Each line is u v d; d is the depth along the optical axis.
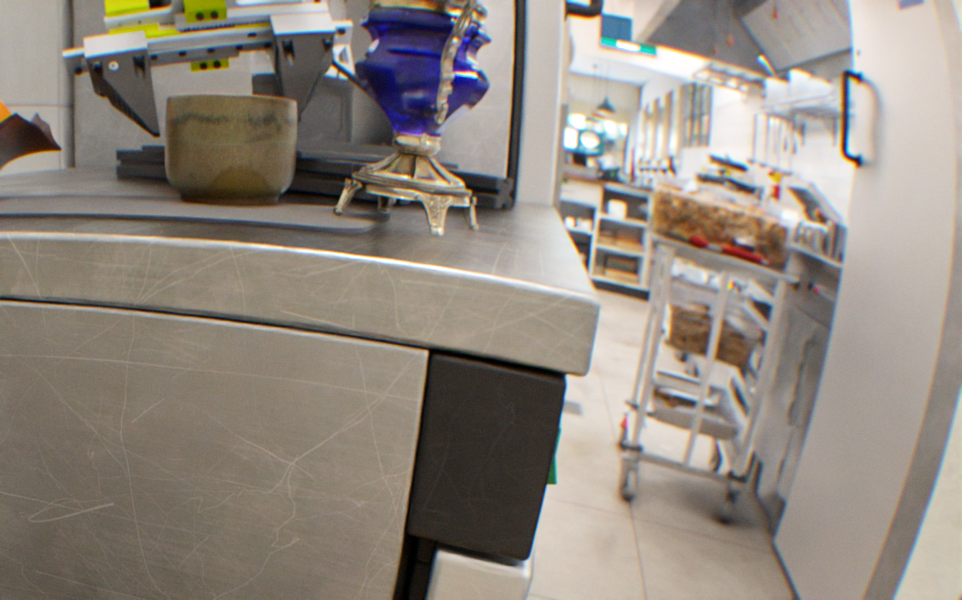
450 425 0.313
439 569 0.349
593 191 5.405
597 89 9.440
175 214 0.396
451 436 0.315
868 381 1.158
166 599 0.422
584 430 2.730
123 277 0.344
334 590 0.375
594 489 2.266
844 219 2.528
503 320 0.283
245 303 0.326
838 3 1.667
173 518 0.395
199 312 0.338
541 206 0.810
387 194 0.389
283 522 0.370
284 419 0.345
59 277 0.357
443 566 0.347
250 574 0.392
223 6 0.442
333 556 0.367
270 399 0.343
